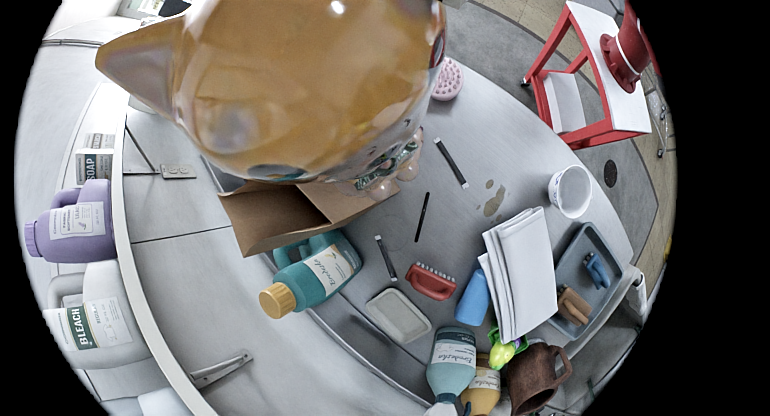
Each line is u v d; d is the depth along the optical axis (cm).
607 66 16.5
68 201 10.3
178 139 61.1
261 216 28.2
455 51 108.5
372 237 44.2
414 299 39.4
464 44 104.9
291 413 17.9
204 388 14.5
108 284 9.7
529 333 25.0
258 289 38.4
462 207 35.3
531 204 28.4
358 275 45.9
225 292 32.8
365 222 45.0
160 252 28.9
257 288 38.5
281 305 25.7
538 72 66.5
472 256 34.0
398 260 41.4
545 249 22.0
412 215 40.0
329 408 21.4
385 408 24.2
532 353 19.5
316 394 23.4
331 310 41.9
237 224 24.1
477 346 31.2
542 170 27.2
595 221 19.4
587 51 22.2
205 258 36.0
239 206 26.5
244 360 23.0
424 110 5.3
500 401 17.1
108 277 10.3
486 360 27.3
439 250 37.3
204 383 15.1
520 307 21.7
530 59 83.0
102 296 8.0
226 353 22.5
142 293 10.1
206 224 43.4
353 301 46.6
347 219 38.2
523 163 29.2
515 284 23.1
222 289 32.9
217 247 40.5
